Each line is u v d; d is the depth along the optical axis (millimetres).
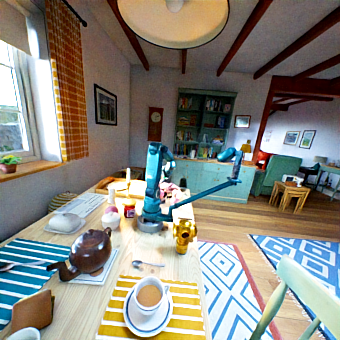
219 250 1672
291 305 1184
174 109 2957
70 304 430
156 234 751
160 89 2877
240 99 2824
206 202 2832
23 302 362
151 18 538
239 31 1652
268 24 1511
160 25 567
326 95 2720
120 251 628
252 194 3464
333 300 356
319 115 4427
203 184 2882
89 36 1590
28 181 1100
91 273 515
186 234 604
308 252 1773
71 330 377
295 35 1628
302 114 5058
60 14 1085
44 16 1088
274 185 2882
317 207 3090
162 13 529
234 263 1518
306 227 2310
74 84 1304
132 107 3005
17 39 1034
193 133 3047
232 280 1337
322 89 2663
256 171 3244
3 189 944
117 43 2127
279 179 3047
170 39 618
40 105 1264
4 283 465
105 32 1878
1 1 926
